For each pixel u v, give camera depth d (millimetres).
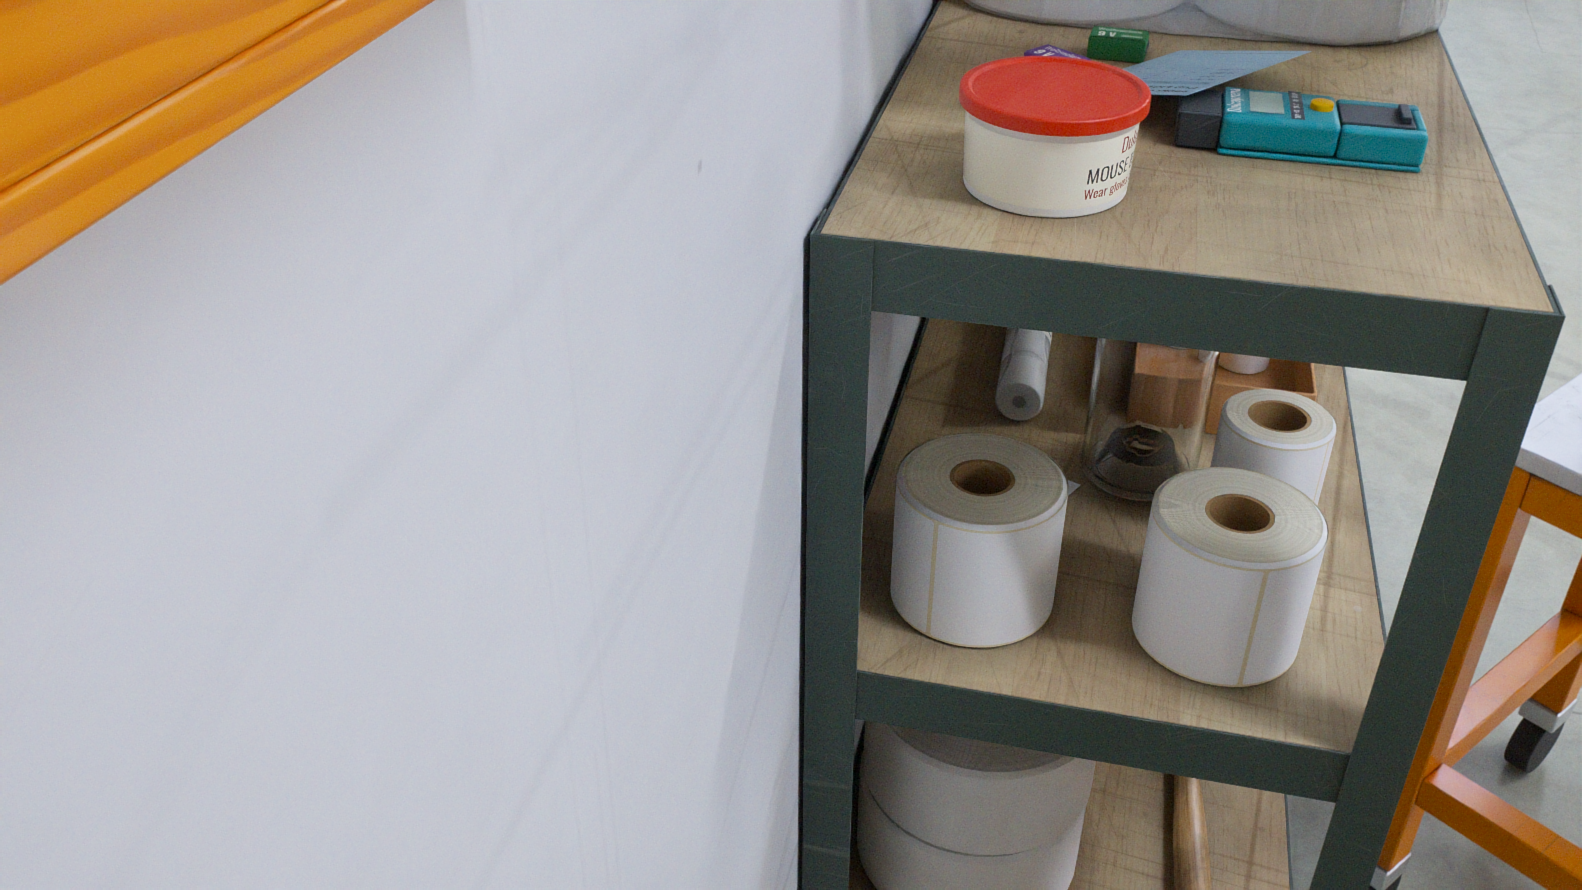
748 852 887
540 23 406
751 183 668
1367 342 753
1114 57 1035
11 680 234
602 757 560
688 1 537
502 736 452
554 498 469
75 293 237
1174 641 952
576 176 450
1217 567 904
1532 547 1767
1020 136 790
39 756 243
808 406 857
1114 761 956
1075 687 954
